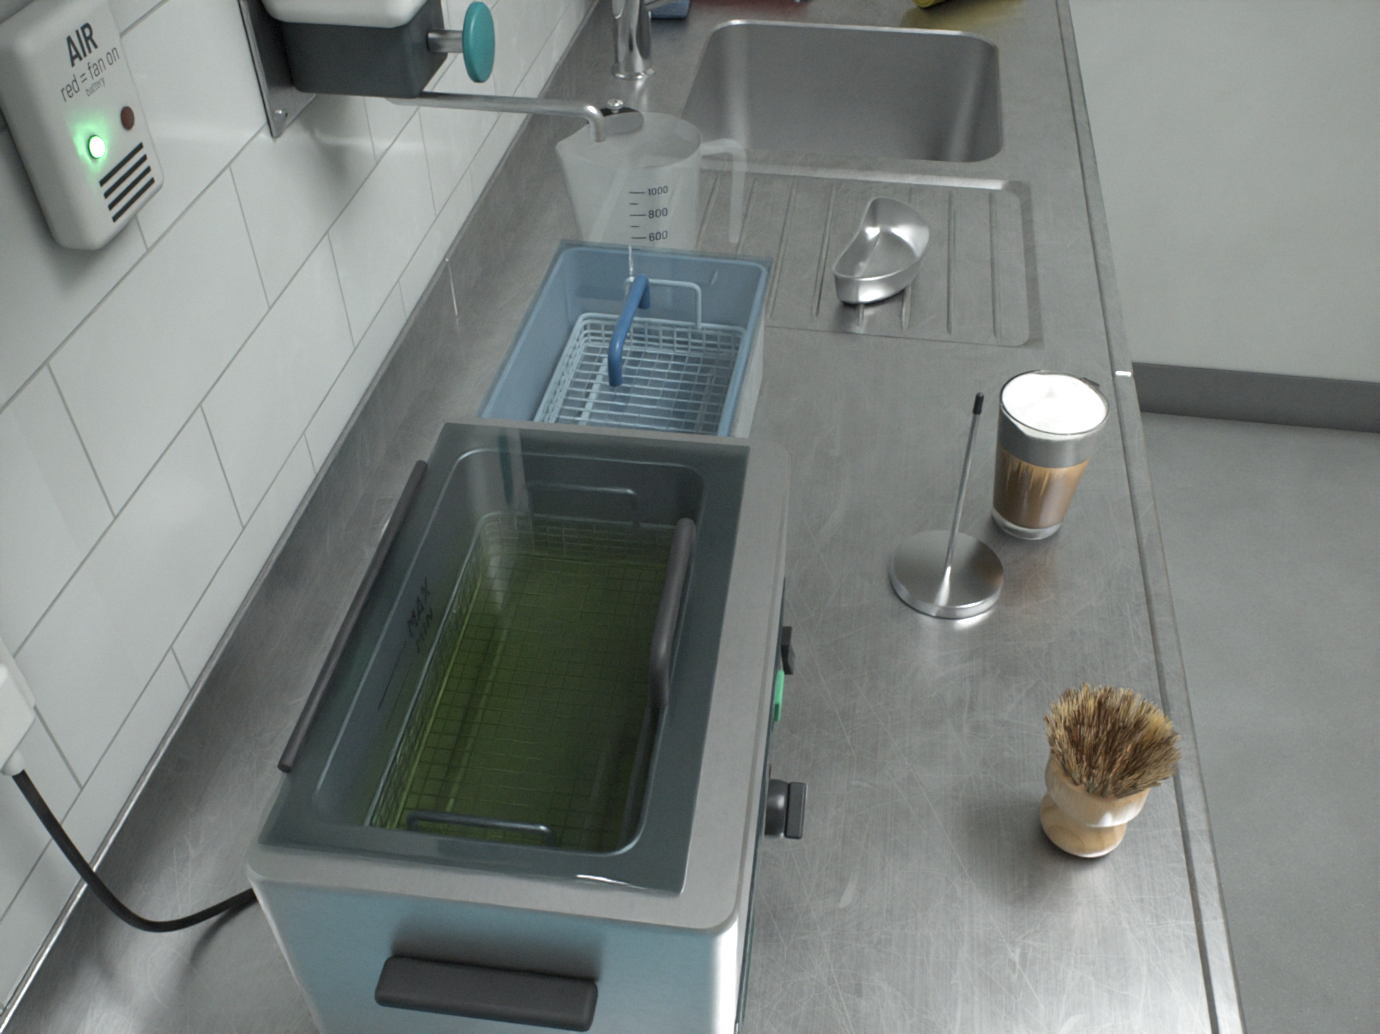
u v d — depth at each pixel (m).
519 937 0.488
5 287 0.547
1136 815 0.744
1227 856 1.746
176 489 0.703
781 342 1.111
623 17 1.480
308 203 0.831
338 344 0.902
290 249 0.812
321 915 0.498
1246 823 1.785
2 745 0.525
